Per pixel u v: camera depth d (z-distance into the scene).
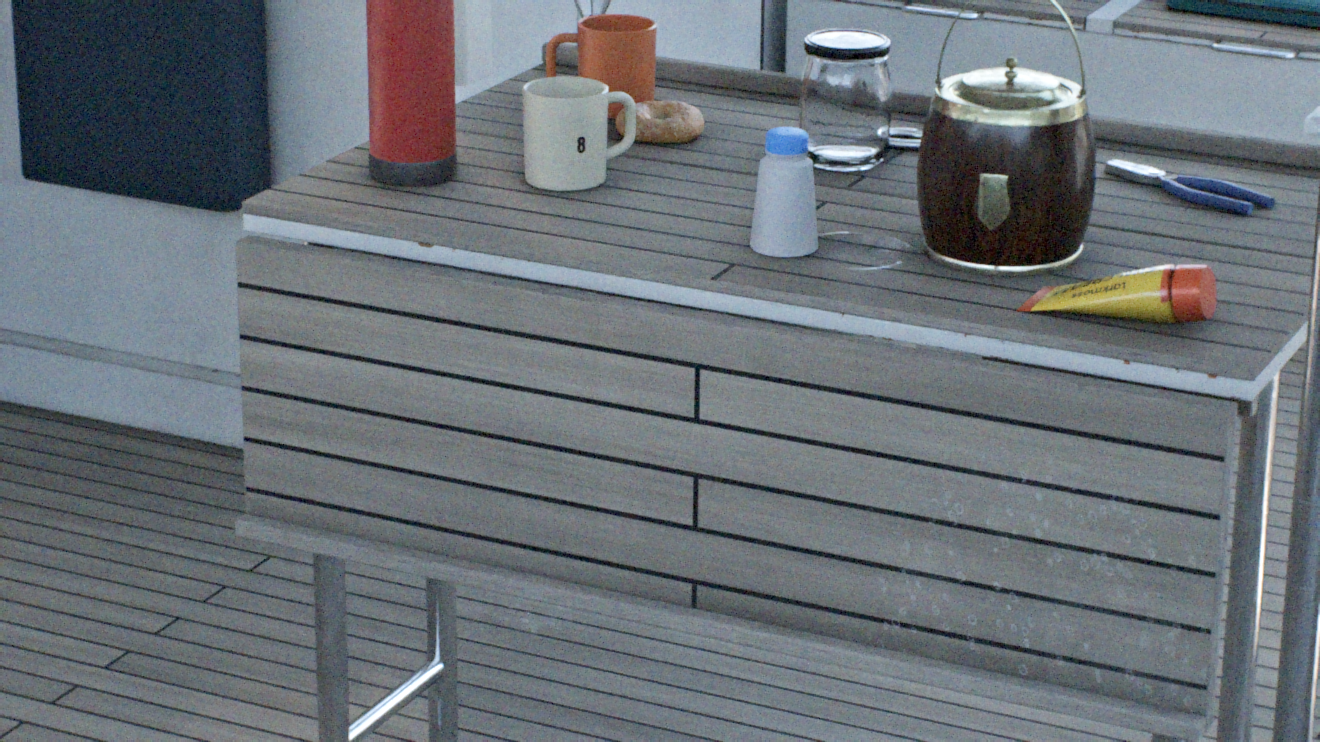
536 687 3.741
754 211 2.903
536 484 2.950
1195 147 3.219
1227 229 2.983
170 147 4.172
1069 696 2.754
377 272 2.954
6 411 4.548
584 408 2.901
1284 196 3.086
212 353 4.392
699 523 2.886
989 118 2.805
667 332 2.838
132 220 4.380
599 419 2.898
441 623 3.398
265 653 3.819
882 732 3.642
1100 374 2.698
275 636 3.864
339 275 2.974
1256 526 2.951
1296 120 4.807
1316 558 2.498
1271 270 2.871
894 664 2.817
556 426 2.921
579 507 2.938
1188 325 2.732
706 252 2.903
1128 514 2.695
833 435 2.796
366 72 4.138
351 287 2.972
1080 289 2.754
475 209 3.016
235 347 4.371
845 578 2.837
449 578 3.000
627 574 2.938
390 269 2.947
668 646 3.848
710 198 3.055
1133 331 2.717
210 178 4.159
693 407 2.850
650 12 4.720
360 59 4.136
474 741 3.612
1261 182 3.129
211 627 3.886
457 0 4.082
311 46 4.163
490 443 2.959
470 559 3.010
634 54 3.286
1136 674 2.740
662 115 3.265
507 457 2.955
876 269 2.863
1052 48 4.942
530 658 3.813
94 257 4.429
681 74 3.449
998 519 2.751
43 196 4.435
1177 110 4.884
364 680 3.754
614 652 3.831
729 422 2.839
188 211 4.334
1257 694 3.742
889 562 2.812
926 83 5.053
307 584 4.005
